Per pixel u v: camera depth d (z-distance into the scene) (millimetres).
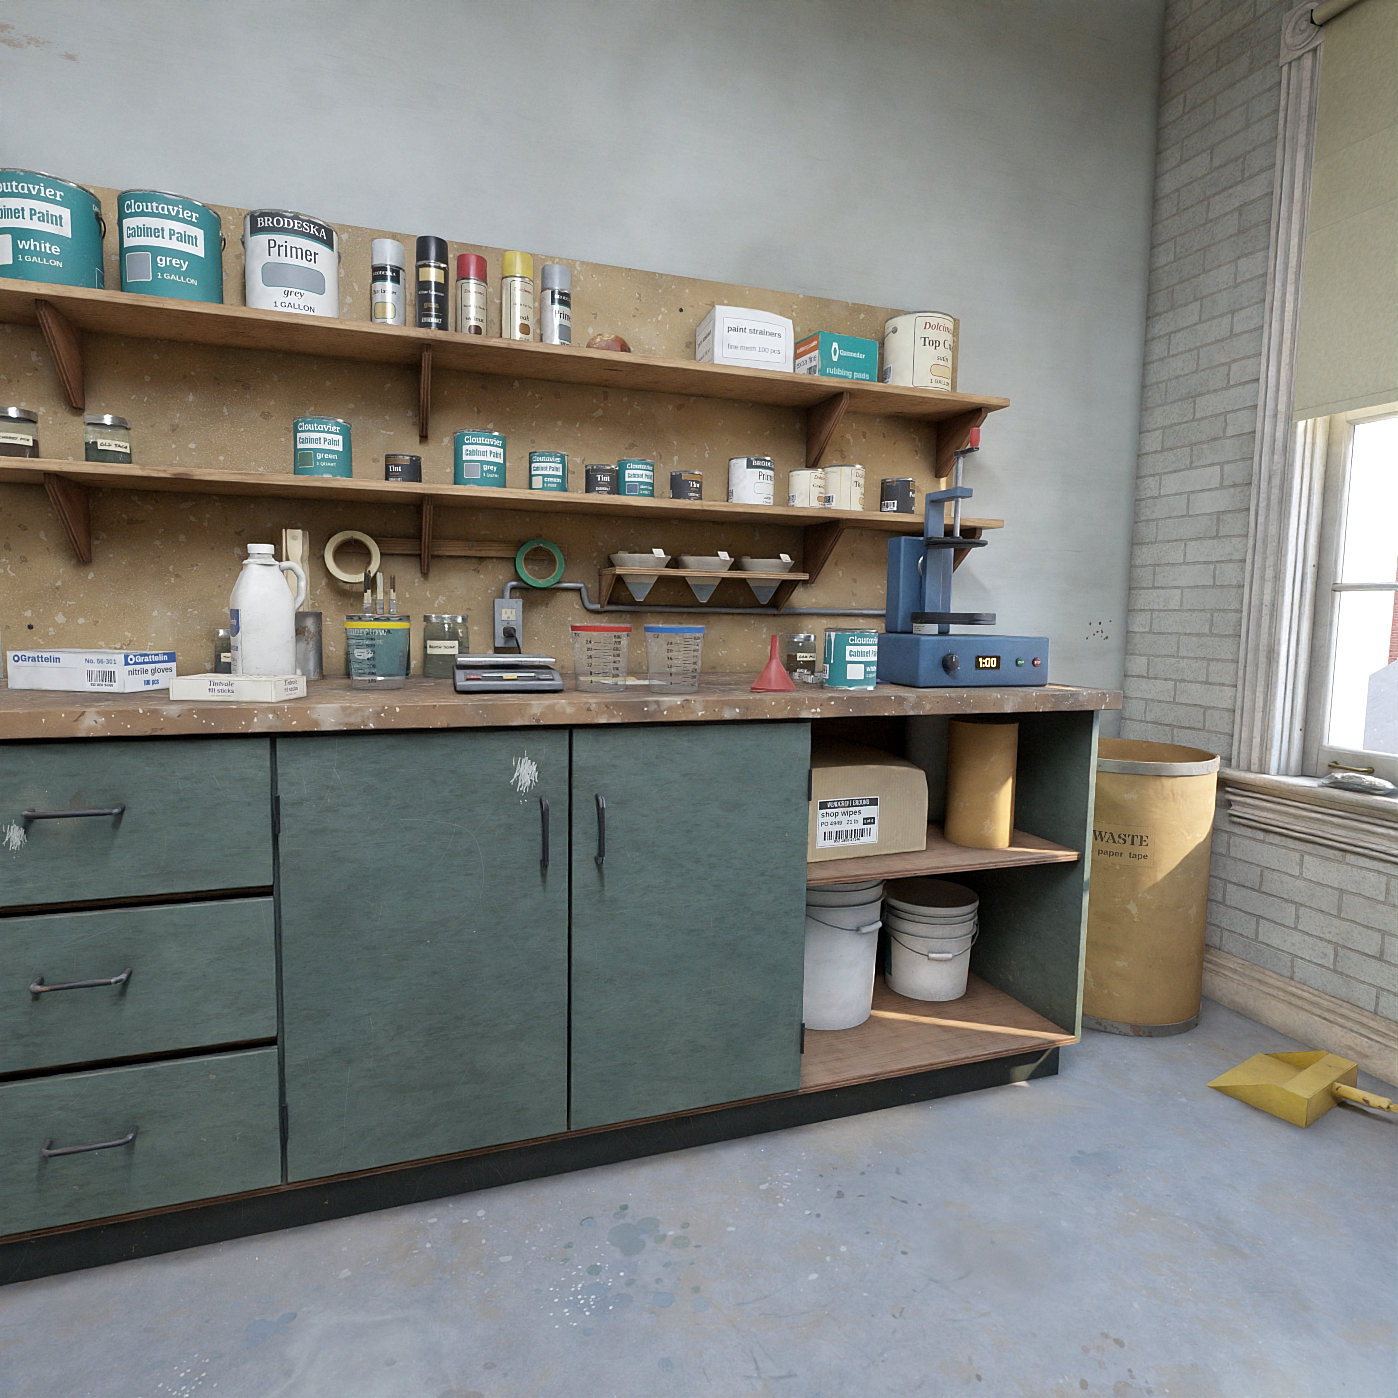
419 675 1953
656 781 1550
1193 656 2501
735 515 2046
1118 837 2186
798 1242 1464
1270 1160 1710
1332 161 2080
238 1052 1365
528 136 2002
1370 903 2059
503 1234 1471
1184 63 2502
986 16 2367
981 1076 1943
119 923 1288
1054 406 2557
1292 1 2205
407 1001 1439
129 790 1277
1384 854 2018
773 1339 1267
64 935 1266
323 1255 1416
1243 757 2338
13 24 1672
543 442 2030
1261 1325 1308
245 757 1325
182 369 1776
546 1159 1618
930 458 2379
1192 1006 2249
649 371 1925
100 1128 1304
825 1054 1857
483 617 2020
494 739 1448
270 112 1827
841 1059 1837
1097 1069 2044
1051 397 2551
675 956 1593
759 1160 1682
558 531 2060
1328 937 2152
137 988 1304
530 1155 1607
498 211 1995
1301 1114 1824
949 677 1855
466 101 1952
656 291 2086
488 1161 1581
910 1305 1334
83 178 1730
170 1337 1253
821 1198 1575
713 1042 1635
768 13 2164
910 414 2291
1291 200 2195
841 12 2228
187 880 1313
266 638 1572
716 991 1627
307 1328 1272
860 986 1979
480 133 1968
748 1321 1299
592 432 2066
